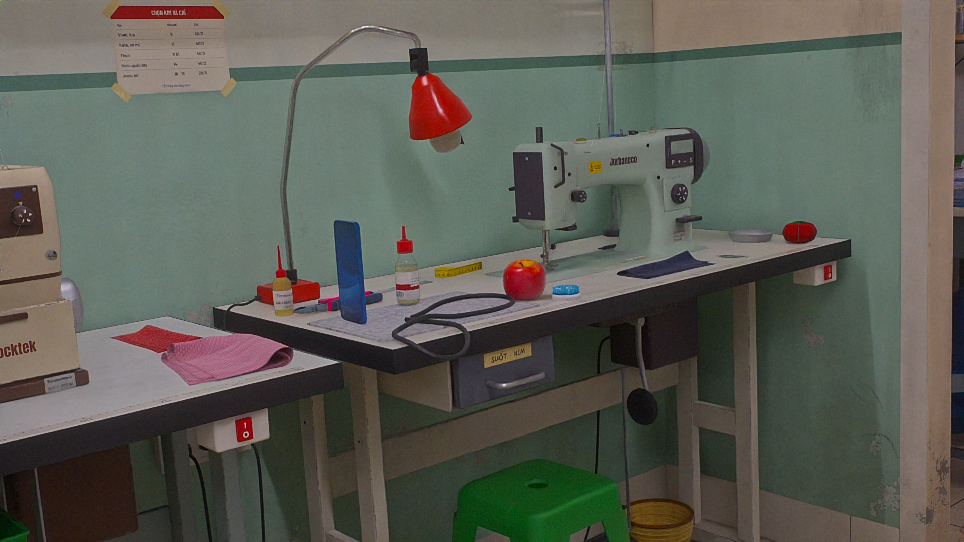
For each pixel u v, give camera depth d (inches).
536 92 97.88
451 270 85.22
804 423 100.59
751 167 100.74
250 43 79.30
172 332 68.76
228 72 78.32
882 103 90.06
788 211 98.45
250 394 56.27
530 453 101.33
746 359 97.21
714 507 110.15
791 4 95.07
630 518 97.88
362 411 70.72
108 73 72.77
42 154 70.46
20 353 55.72
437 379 67.20
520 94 96.66
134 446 76.23
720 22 100.92
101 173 73.05
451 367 67.38
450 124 78.11
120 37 73.04
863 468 96.61
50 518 60.98
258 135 80.35
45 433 49.64
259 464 77.62
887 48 89.01
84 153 72.20
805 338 99.12
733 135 101.71
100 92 72.54
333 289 82.81
